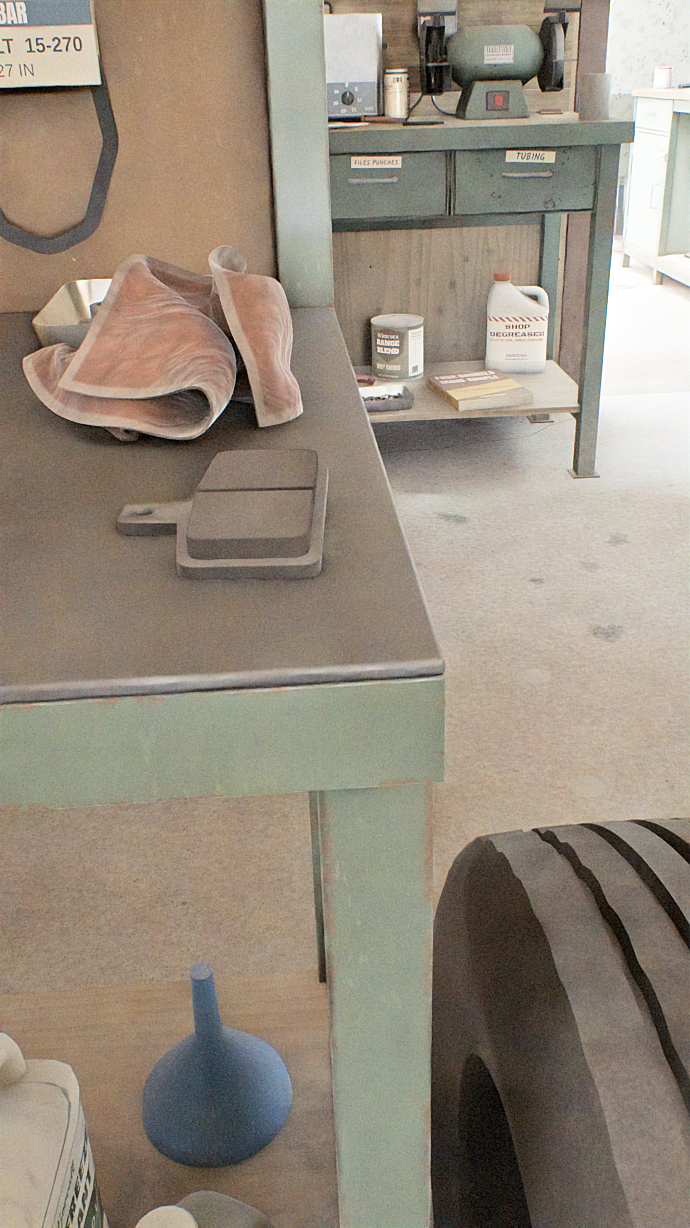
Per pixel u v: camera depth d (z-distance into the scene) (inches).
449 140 99.26
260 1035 41.04
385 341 123.02
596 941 20.04
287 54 27.98
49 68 27.60
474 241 129.52
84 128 29.39
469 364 130.98
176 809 66.52
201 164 30.04
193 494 17.08
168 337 20.64
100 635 13.36
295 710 12.73
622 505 109.43
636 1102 17.03
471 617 88.35
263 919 57.74
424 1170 18.04
